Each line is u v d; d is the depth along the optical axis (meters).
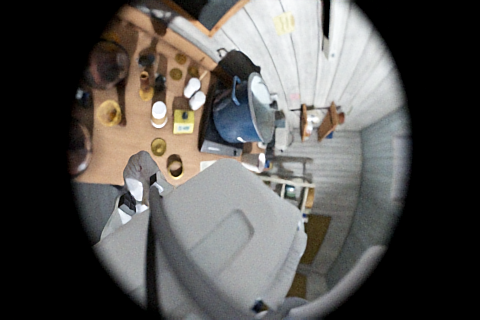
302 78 0.366
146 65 0.148
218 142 0.419
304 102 0.571
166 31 0.129
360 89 0.179
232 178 0.056
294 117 0.864
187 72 0.301
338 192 0.691
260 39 0.227
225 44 0.263
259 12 0.121
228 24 0.173
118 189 0.340
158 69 0.192
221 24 0.166
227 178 0.056
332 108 0.431
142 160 0.059
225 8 0.111
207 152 0.404
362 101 0.226
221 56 0.330
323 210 0.786
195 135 0.378
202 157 0.412
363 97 0.199
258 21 0.154
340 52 0.120
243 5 0.101
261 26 0.171
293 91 0.500
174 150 0.299
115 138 0.107
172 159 0.291
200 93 0.308
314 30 0.113
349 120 0.487
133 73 0.118
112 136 0.098
